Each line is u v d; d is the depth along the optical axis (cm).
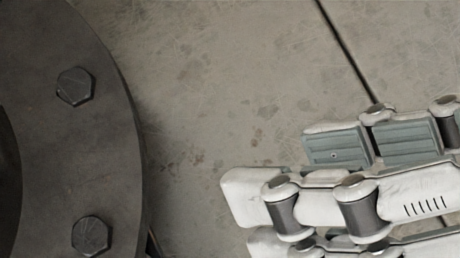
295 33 75.9
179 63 75.7
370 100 74.1
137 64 75.8
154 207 72.6
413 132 41.2
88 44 63.6
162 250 71.4
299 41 75.7
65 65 63.1
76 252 59.5
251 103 74.5
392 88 74.3
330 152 43.0
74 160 61.1
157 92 75.1
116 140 61.6
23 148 61.2
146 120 74.5
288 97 74.5
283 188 36.4
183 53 75.9
